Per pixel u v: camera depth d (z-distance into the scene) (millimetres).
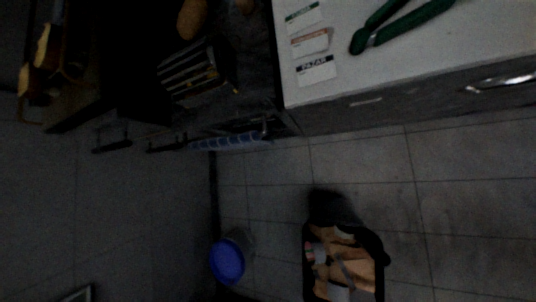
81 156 612
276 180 1156
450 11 191
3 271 420
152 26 417
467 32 183
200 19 356
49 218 515
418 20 187
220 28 364
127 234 723
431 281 756
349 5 245
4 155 449
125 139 434
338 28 250
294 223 1078
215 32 370
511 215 655
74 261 555
